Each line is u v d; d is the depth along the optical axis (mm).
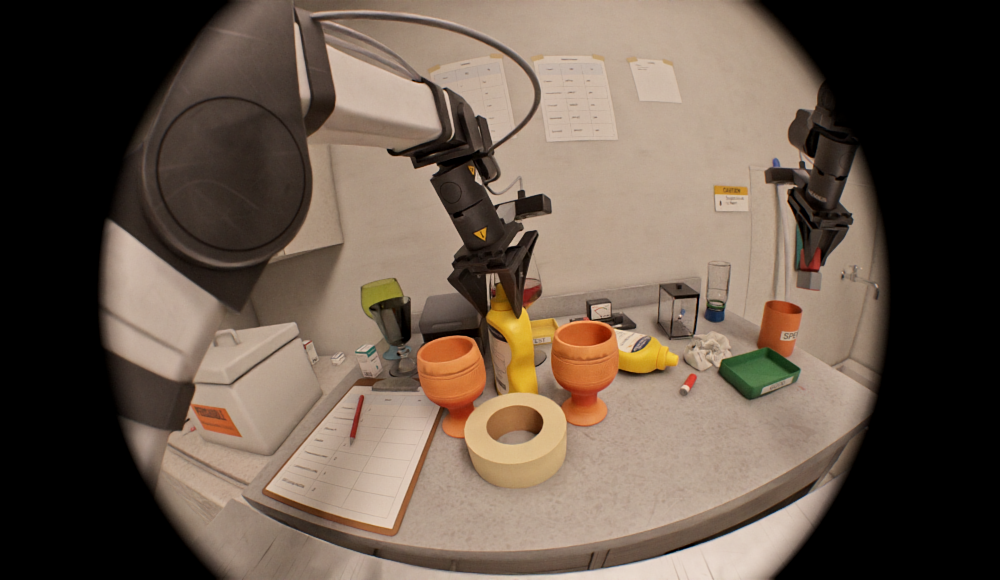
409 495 249
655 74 524
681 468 221
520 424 340
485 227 314
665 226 653
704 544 120
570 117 588
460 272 358
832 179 172
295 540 156
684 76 514
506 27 516
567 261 699
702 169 594
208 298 56
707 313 533
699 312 583
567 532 190
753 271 662
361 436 349
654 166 608
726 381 326
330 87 94
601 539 174
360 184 664
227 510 165
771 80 458
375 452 317
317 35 78
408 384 472
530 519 211
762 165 560
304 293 768
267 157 65
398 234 701
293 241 500
